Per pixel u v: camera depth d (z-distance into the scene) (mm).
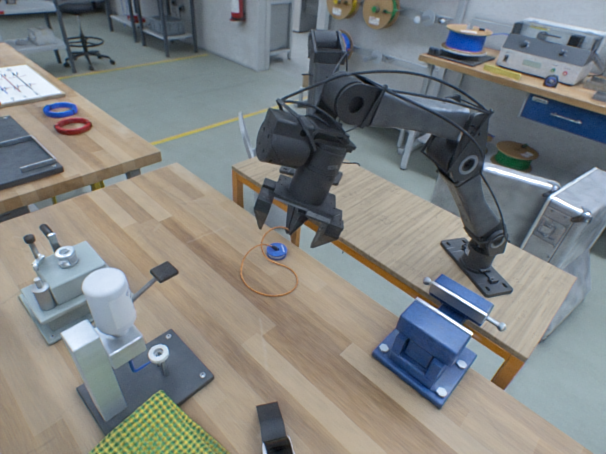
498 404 701
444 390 691
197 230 1015
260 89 4479
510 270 940
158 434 602
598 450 1547
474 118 600
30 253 902
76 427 613
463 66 2527
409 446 631
